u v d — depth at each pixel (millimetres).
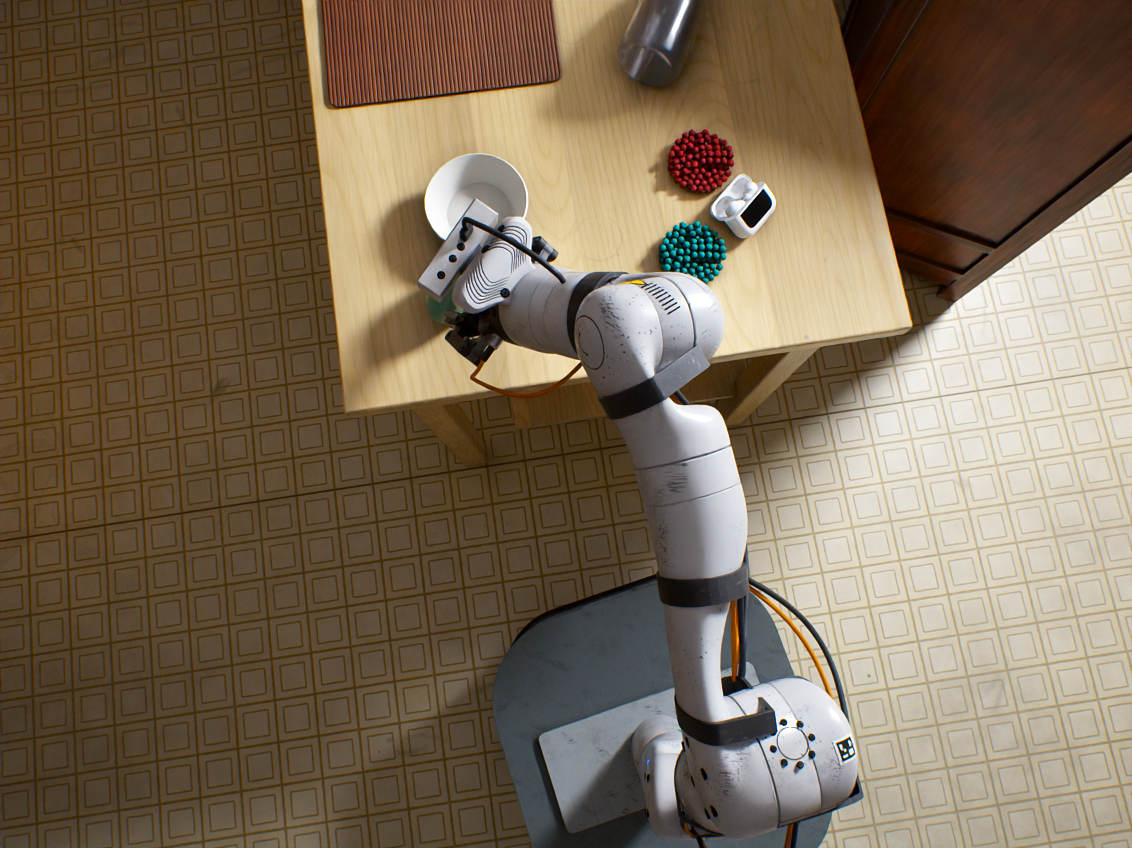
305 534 1601
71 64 1800
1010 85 1075
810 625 623
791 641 1548
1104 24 937
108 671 1559
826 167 928
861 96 1186
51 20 1821
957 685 1529
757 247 912
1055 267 1676
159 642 1568
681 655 548
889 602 1558
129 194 1740
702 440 535
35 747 1536
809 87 947
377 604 1574
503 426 1634
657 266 910
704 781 545
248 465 1628
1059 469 1600
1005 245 1409
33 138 1768
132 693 1551
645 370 522
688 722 549
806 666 1539
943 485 1598
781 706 551
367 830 1499
